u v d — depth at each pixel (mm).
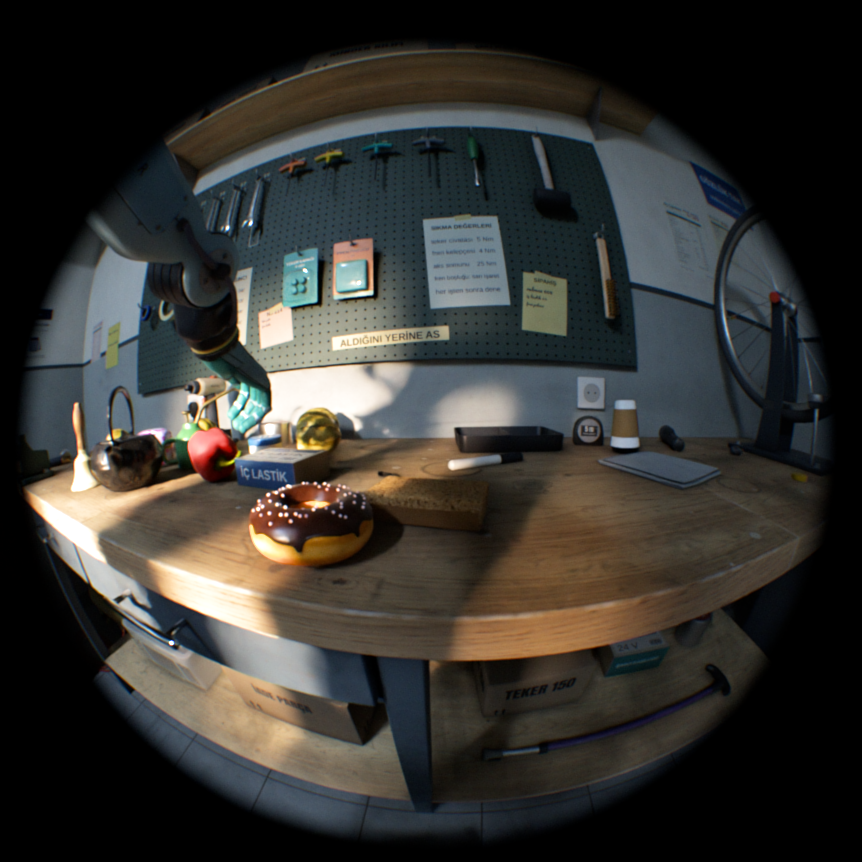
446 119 598
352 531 199
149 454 340
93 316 822
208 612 169
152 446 351
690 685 442
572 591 159
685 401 706
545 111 548
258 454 407
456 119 595
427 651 154
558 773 342
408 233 677
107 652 442
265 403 366
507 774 372
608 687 567
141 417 874
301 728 493
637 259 645
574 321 684
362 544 211
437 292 702
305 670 213
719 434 707
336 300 724
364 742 476
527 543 228
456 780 371
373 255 695
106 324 822
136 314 800
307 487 251
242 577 174
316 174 650
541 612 146
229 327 244
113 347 835
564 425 757
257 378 324
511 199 632
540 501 317
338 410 800
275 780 389
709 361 671
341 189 659
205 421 579
